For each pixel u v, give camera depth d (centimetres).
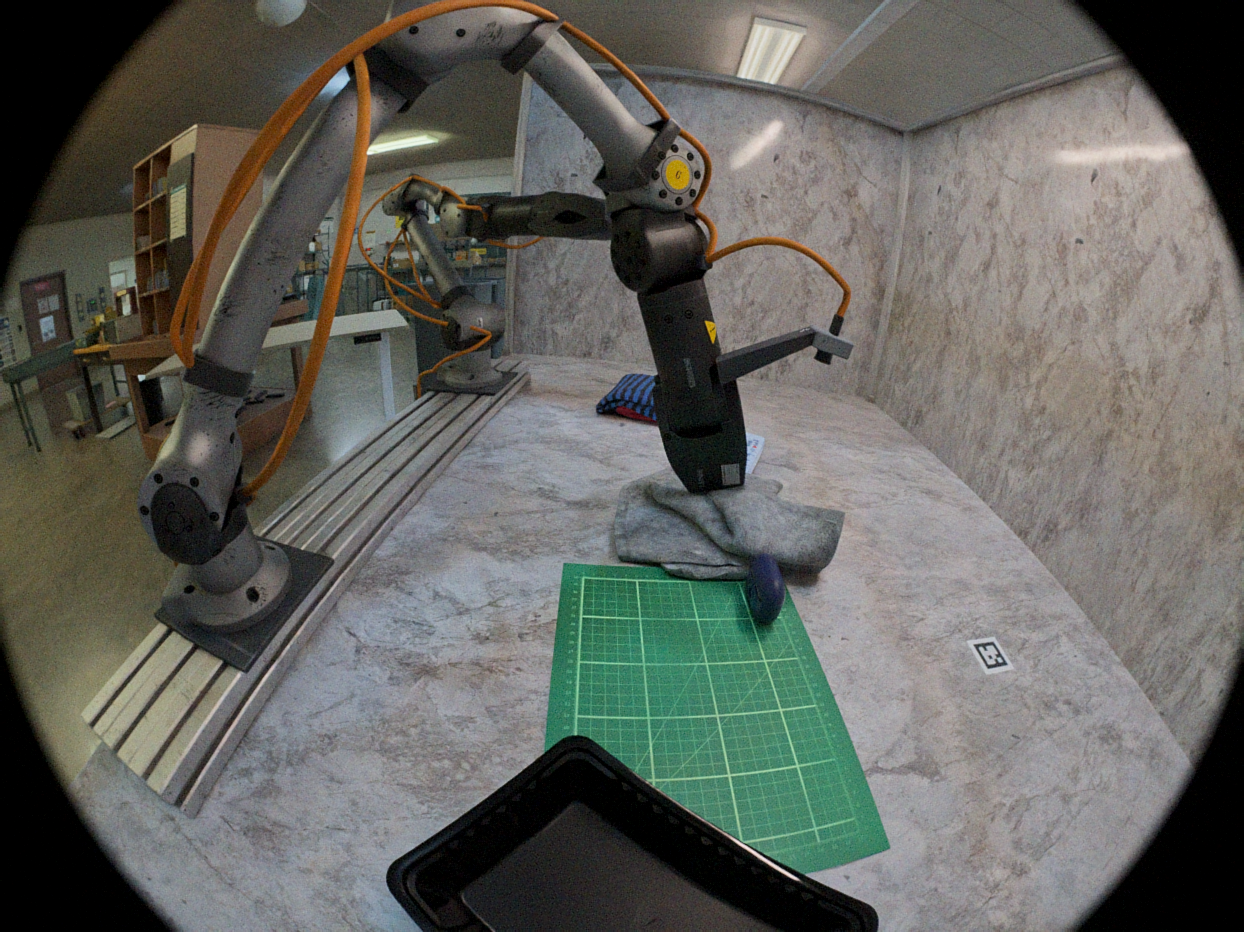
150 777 10.7
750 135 85.6
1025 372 52.0
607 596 38.6
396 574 37.7
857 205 90.3
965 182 61.1
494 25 17.7
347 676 26.6
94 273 354.8
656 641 34.3
